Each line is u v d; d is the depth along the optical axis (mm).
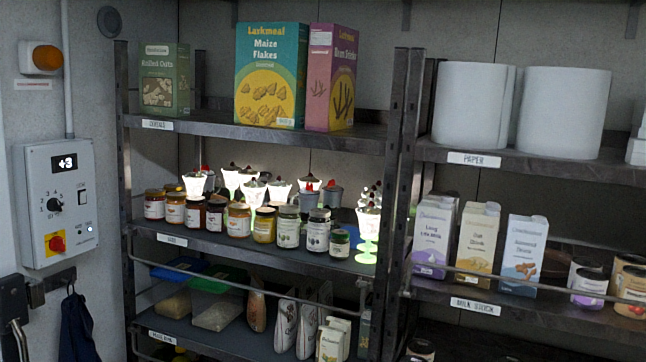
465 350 1556
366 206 1303
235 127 1310
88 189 1451
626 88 1310
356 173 1674
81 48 1440
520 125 1126
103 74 1535
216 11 1768
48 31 1326
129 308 1605
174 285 2049
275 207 1475
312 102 1266
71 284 1452
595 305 1090
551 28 1356
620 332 1026
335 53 1237
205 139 1894
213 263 1995
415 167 1546
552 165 1019
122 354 1795
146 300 1888
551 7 1345
